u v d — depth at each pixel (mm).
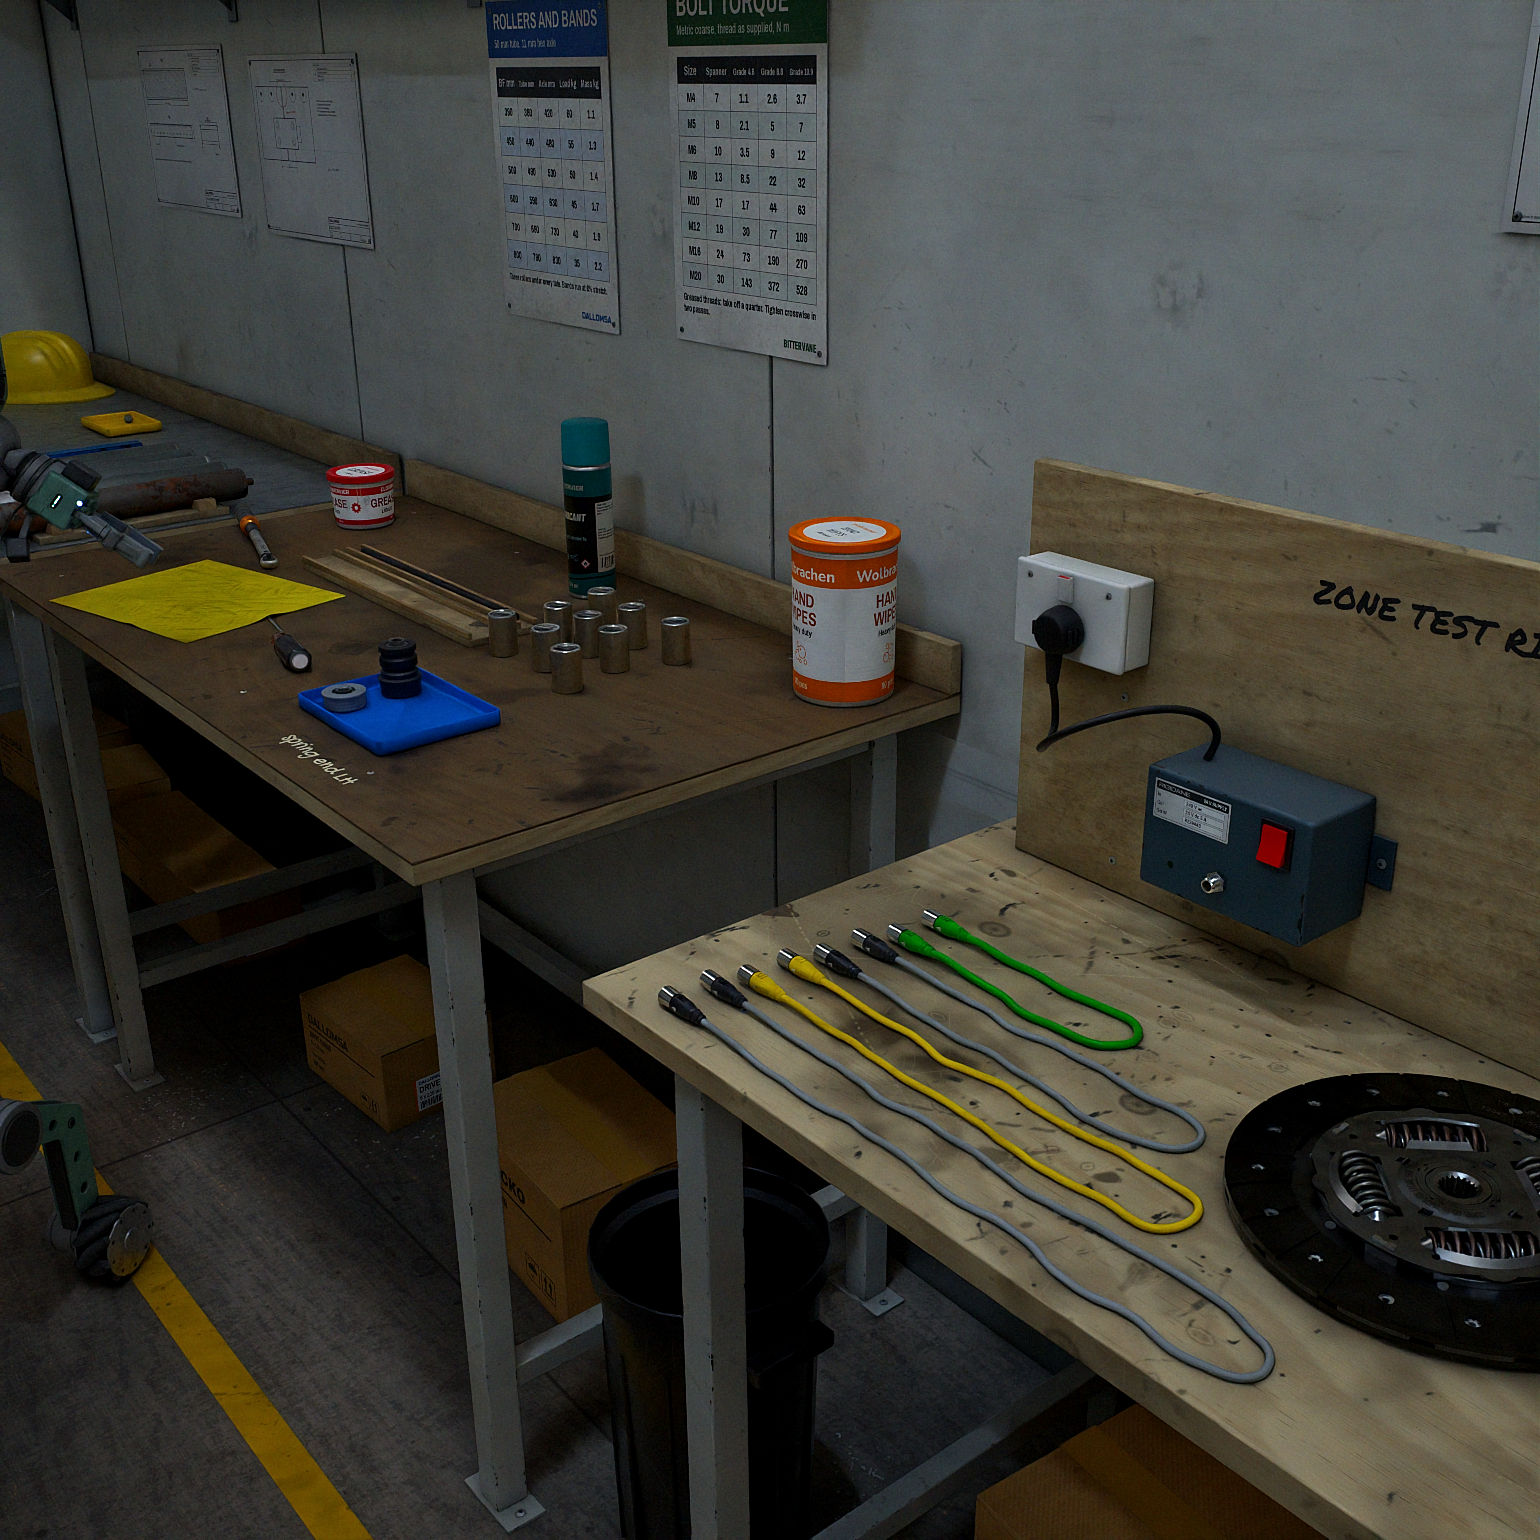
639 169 2189
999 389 1798
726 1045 1255
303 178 2929
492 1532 1921
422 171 2616
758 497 2166
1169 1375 936
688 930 2564
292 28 2831
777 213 1997
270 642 2144
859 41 1830
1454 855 1209
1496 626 1140
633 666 2047
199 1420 2084
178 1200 2489
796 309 2013
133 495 2678
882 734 1891
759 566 2200
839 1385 2130
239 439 3318
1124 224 1620
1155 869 1326
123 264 3713
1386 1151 1091
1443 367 1406
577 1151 2254
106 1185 2523
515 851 1617
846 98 1866
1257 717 1313
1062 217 1676
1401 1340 950
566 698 1945
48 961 3160
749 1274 1884
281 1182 2527
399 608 2243
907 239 1848
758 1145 2559
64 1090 2760
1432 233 1385
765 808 2326
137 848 3377
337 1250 2381
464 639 2120
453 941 1663
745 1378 1480
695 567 2271
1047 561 1406
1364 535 1201
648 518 2372
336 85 2754
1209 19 1495
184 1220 2446
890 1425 2067
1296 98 1449
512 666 2050
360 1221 2440
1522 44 1292
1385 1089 1166
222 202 3216
